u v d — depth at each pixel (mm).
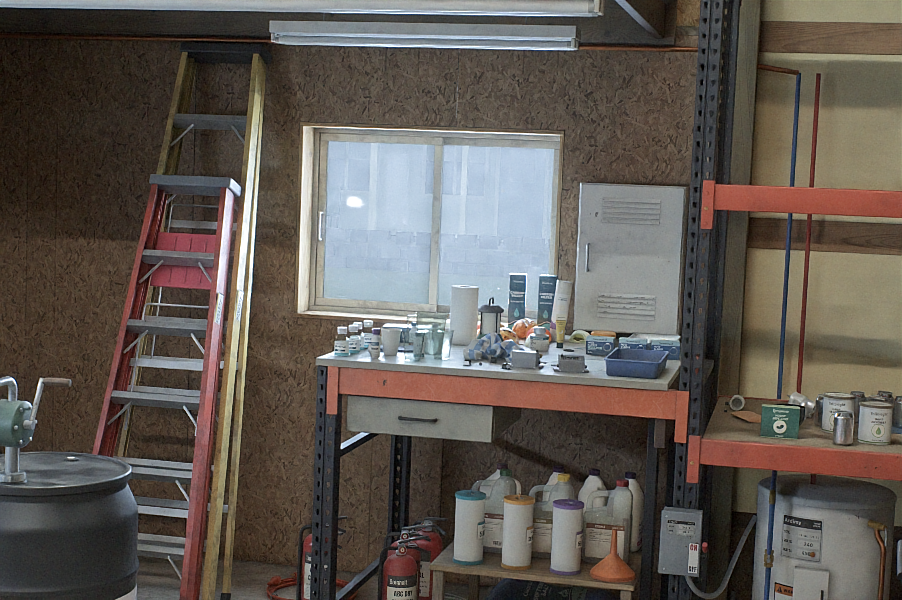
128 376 6244
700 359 4990
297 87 6597
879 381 6255
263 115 6645
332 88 6559
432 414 5259
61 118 6878
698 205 4951
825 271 6272
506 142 6603
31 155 6929
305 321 6676
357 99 6536
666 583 6252
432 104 6458
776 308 6332
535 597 6071
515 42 5608
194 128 6545
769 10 6240
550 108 6338
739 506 6435
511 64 6362
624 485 5431
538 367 5233
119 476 4396
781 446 4952
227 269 6246
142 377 6886
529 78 6349
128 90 6788
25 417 4266
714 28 4893
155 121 6769
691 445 5016
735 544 6452
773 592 5372
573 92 6309
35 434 7040
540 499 6485
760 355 6363
